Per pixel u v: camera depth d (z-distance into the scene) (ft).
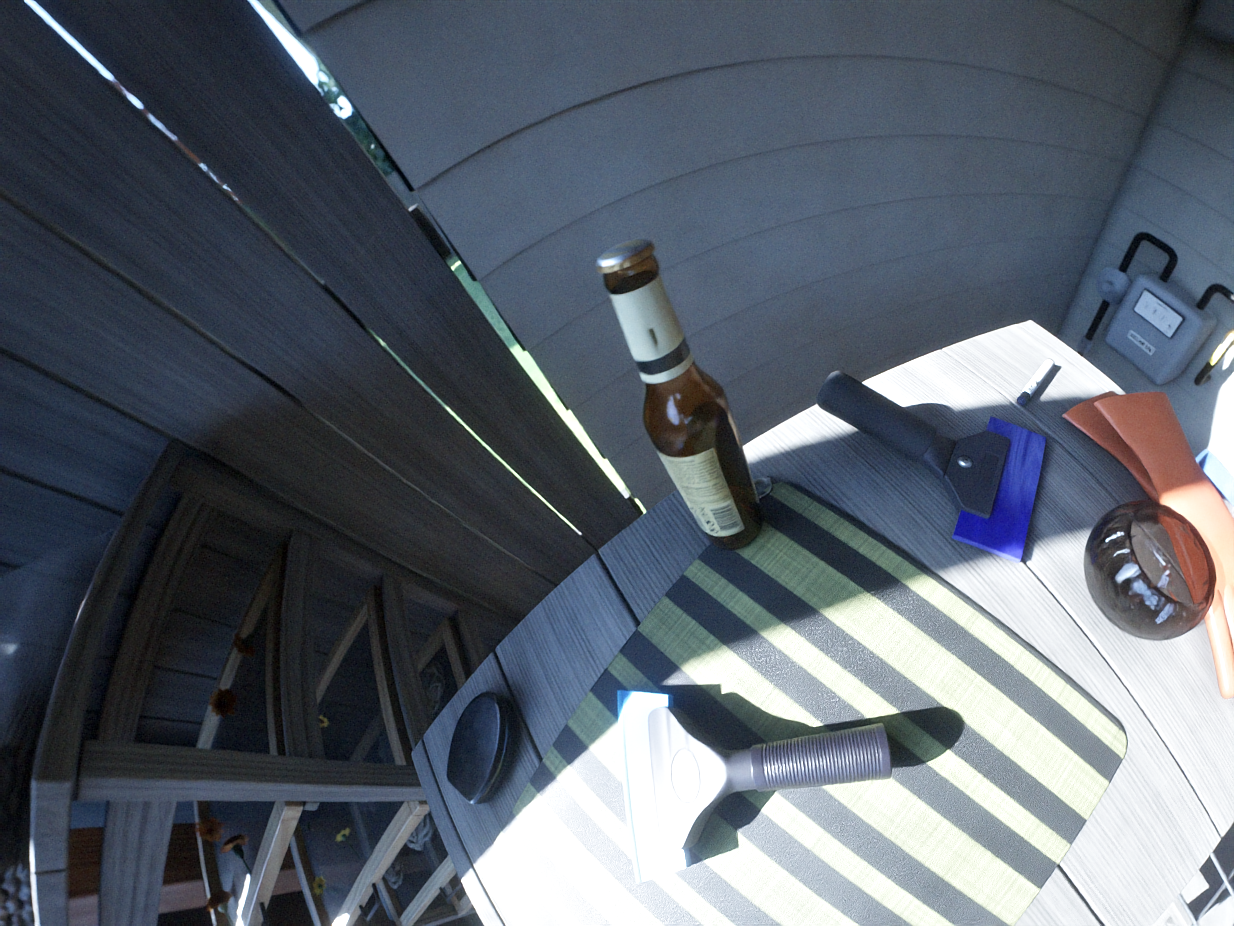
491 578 2.253
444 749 0.927
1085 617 1.007
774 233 1.440
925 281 2.304
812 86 0.607
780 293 1.864
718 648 0.976
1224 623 0.914
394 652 1.291
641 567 1.017
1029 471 1.045
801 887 0.891
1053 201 1.764
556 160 0.494
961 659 0.978
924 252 2.022
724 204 1.123
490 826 0.897
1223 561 0.901
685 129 0.635
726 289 1.649
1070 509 1.061
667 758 0.848
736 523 0.890
